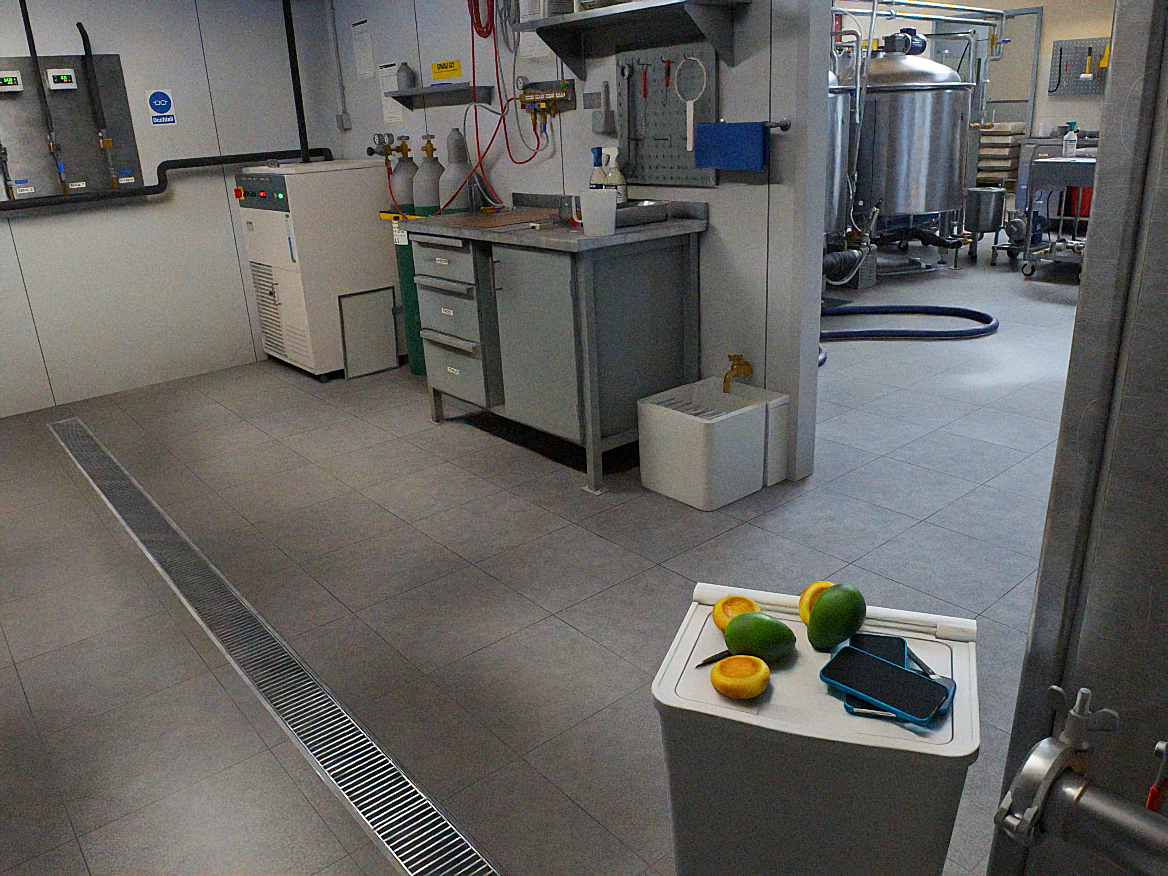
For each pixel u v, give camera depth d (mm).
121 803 1756
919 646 1195
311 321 4493
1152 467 940
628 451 3491
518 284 3115
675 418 2915
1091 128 8334
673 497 3035
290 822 1694
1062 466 1019
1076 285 6109
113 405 4460
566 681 2090
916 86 6122
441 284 3480
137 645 2317
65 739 1954
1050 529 1050
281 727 1972
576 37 3360
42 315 4373
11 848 1644
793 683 1134
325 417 4092
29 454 3810
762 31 2744
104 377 4637
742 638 1148
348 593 2534
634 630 2283
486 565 2656
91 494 3337
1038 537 2641
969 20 6635
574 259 2865
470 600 2466
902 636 1221
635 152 3293
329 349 4594
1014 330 4996
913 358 4545
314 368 4577
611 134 3395
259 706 2048
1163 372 907
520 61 3702
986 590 2373
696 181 3098
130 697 2098
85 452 3801
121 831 1682
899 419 3686
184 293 4802
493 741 1898
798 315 2929
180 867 1593
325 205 4391
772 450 3061
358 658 2220
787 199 2844
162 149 4550
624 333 3087
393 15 4374
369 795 1764
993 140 12309
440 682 2109
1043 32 8429
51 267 4348
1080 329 962
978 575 2450
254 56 4732
